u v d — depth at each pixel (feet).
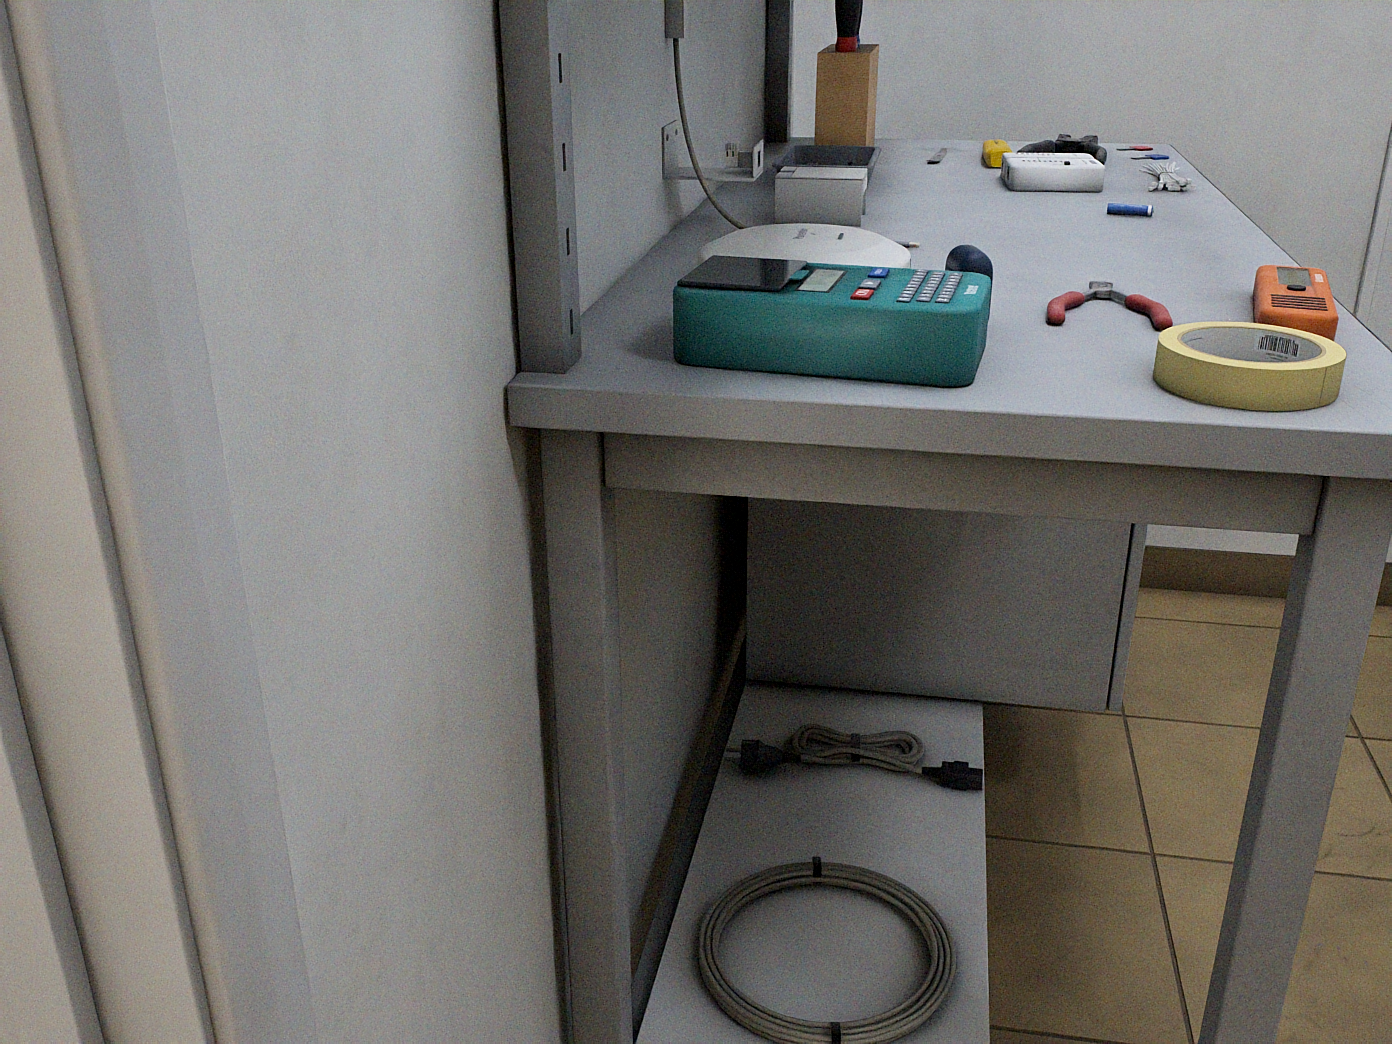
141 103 1.306
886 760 4.859
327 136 1.795
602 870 3.130
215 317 1.551
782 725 5.158
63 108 1.210
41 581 1.401
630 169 3.504
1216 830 5.502
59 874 1.564
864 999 3.803
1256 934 2.861
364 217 1.927
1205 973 4.730
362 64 1.885
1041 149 5.347
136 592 1.408
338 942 2.018
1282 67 6.426
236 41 1.553
